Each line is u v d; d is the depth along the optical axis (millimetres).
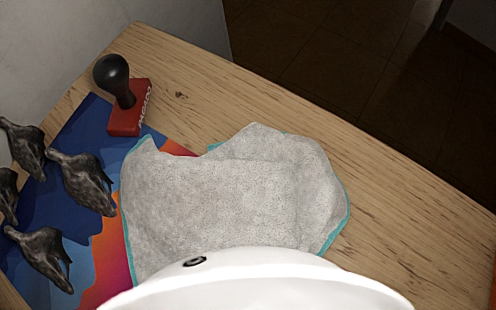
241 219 212
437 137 1057
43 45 290
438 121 1082
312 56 1241
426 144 1051
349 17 1319
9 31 241
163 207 229
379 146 264
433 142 1051
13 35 248
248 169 219
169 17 451
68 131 296
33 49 280
